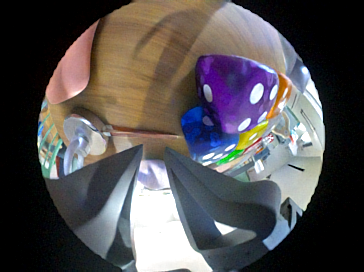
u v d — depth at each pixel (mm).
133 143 104
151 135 93
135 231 1399
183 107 80
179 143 132
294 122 355
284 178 1140
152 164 125
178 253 494
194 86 64
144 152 129
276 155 2772
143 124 84
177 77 54
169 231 1668
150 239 1048
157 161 136
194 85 63
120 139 91
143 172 112
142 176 110
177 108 79
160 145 123
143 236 1161
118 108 59
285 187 733
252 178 3907
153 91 59
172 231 1659
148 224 2074
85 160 100
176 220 2699
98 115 54
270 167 2982
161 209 2917
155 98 65
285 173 1313
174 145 133
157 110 75
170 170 52
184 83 60
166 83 57
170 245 819
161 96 65
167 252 523
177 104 76
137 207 2421
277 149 2773
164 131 101
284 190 683
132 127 82
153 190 428
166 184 126
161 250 583
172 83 58
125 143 99
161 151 138
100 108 50
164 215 2754
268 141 284
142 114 74
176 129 104
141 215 2246
